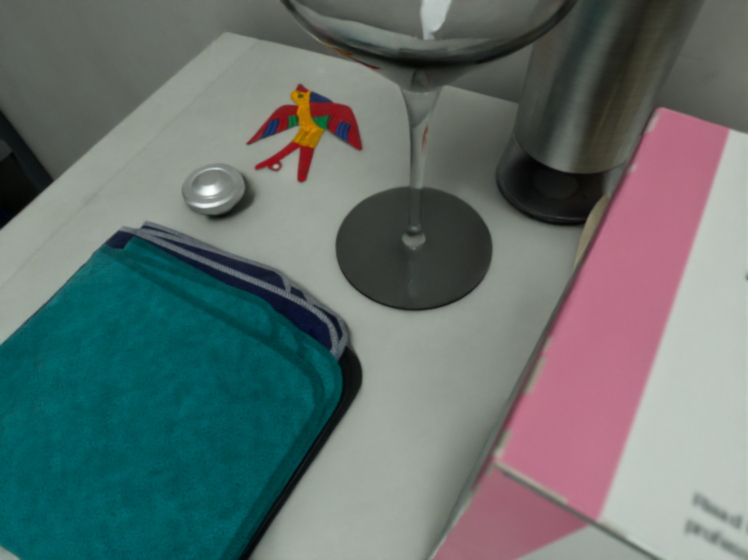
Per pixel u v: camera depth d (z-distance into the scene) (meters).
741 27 0.284
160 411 0.203
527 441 0.054
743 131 0.328
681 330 0.061
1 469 0.190
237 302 0.234
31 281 0.281
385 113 0.351
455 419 0.228
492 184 0.309
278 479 0.203
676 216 0.071
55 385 0.211
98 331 0.226
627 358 0.059
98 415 0.202
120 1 0.496
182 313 0.229
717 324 0.061
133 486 0.186
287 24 0.428
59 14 0.555
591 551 0.057
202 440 0.197
